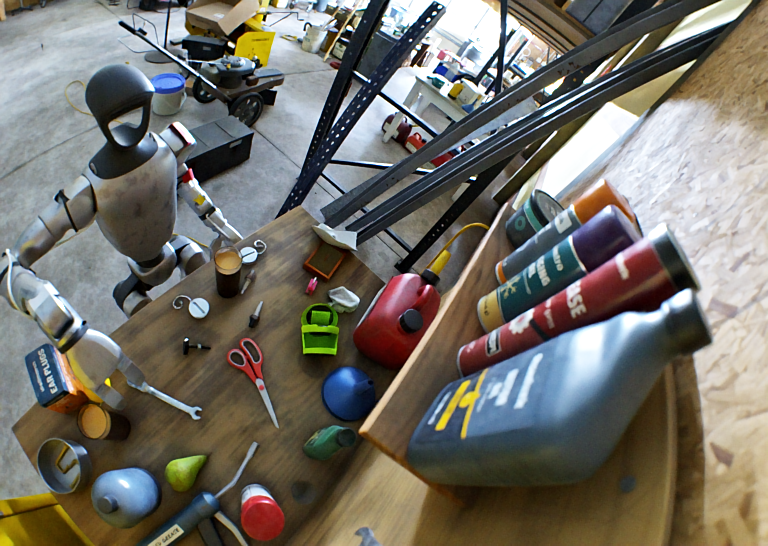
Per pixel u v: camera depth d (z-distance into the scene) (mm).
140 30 1105
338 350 735
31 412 312
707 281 198
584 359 147
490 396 194
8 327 771
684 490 106
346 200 1899
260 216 1865
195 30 2516
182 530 352
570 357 156
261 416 574
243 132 1823
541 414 138
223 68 1734
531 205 453
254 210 1867
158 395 487
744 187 187
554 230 340
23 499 235
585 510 142
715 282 187
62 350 269
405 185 2757
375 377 741
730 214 199
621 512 118
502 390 188
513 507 196
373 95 1501
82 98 1561
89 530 270
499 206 3439
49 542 216
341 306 785
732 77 260
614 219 218
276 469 529
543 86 740
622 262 171
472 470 171
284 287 755
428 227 2579
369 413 685
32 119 1218
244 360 609
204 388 547
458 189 2893
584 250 244
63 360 366
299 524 485
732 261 174
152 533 327
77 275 1120
